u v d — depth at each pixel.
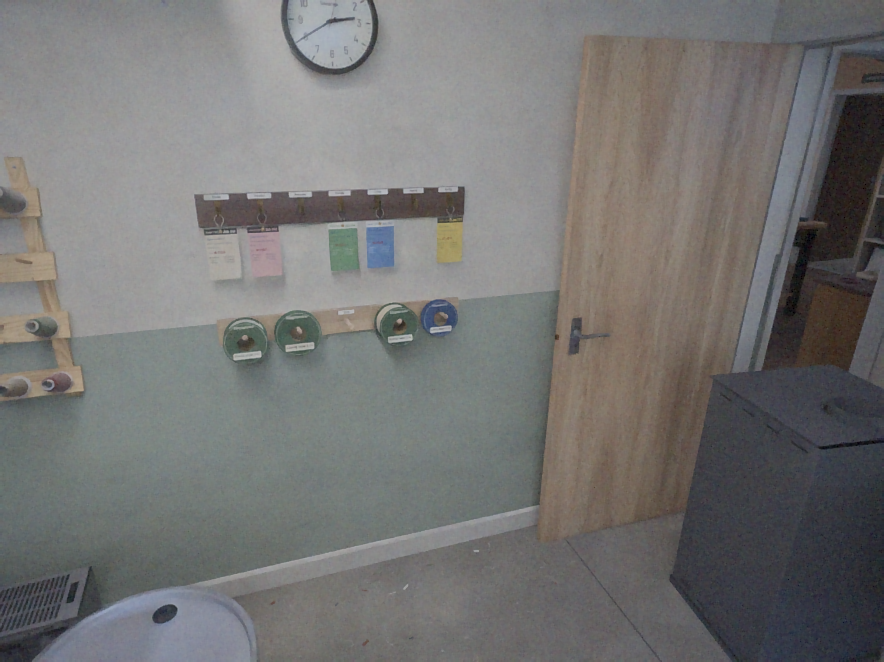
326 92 1.692
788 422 1.674
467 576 2.309
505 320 2.179
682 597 2.220
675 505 2.662
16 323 1.618
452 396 2.223
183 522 2.037
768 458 1.743
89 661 1.171
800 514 1.639
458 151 1.885
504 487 2.480
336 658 1.960
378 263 1.888
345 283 1.919
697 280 2.223
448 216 1.954
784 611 1.781
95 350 1.738
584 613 2.144
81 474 1.858
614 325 2.177
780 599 1.755
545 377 2.339
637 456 2.469
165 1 1.481
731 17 2.037
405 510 2.346
